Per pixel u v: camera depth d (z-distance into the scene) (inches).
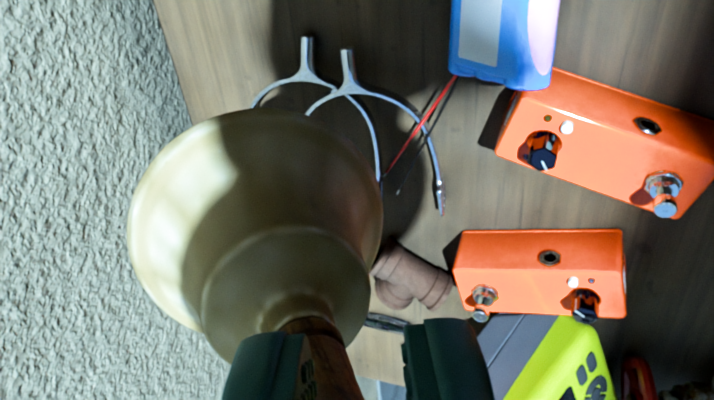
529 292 14.33
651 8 11.03
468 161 14.26
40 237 13.16
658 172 11.35
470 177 14.54
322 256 6.12
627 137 11.12
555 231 14.63
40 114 12.73
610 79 12.04
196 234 6.73
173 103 16.86
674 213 10.93
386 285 16.63
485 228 15.41
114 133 14.82
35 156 12.75
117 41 14.53
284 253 5.99
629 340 16.38
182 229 6.98
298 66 14.00
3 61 11.79
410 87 13.47
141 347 17.06
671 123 11.54
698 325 15.35
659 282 14.86
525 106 11.32
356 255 6.37
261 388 3.47
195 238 6.71
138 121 15.59
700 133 11.49
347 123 14.61
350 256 6.29
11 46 11.91
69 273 14.09
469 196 14.91
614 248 13.71
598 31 11.53
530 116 11.42
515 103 11.71
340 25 13.02
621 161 11.46
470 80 12.93
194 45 14.51
